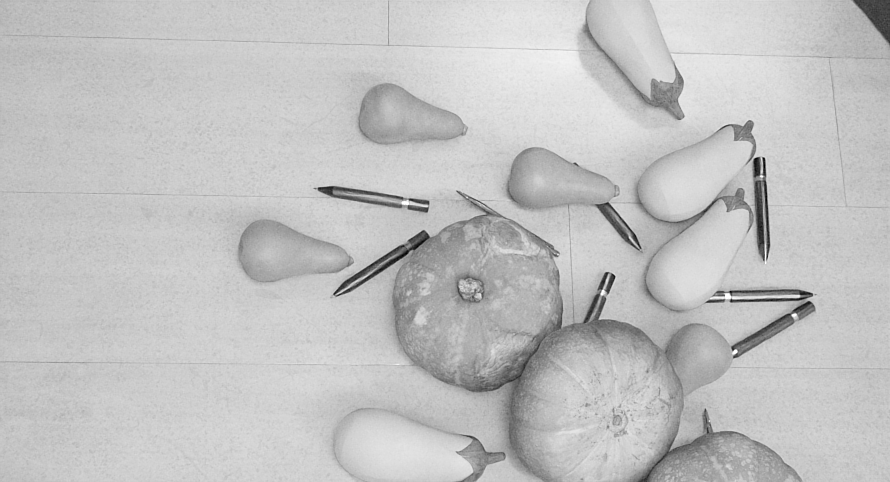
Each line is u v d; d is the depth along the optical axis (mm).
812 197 1627
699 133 1642
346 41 1643
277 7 1651
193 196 1564
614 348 1398
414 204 1568
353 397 1503
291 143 1595
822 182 1635
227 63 1621
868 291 1594
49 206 1545
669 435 1429
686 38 1683
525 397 1400
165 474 1459
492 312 1430
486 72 1645
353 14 1656
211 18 1639
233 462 1469
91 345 1498
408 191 1587
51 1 1628
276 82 1618
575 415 1383
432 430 1446
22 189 1549
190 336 1510
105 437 1467
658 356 1424
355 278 1533
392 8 1663
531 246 1465
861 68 1690
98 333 1503
